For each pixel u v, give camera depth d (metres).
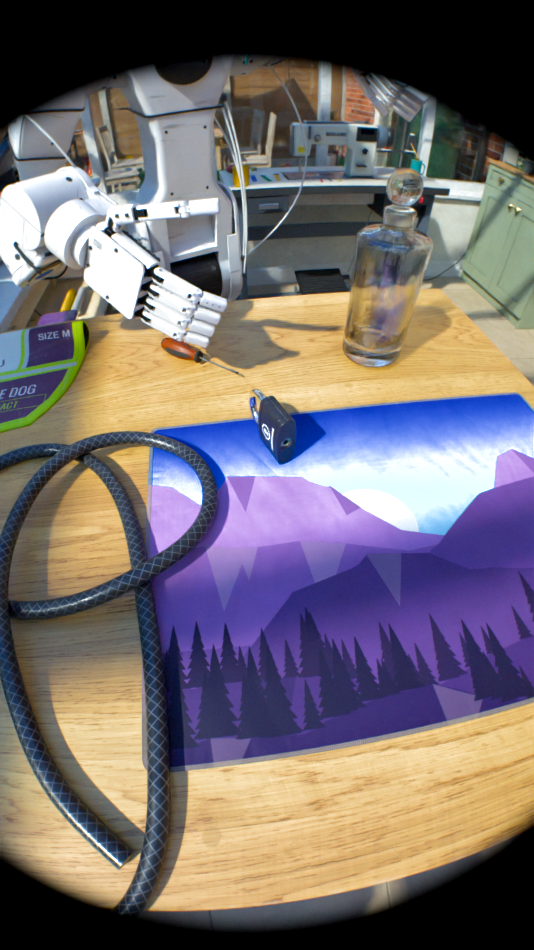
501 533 0.372
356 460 0.439
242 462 0.443
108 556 0.377
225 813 0.247
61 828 0.239
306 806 0.247
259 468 0.437
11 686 0.282
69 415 0.511
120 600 0.348
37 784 0.257
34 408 0.520
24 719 0.271
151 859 0.216
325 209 2.348
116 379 0.556
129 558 0.362
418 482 0.416
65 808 0.235
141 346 0.608
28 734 0.265
